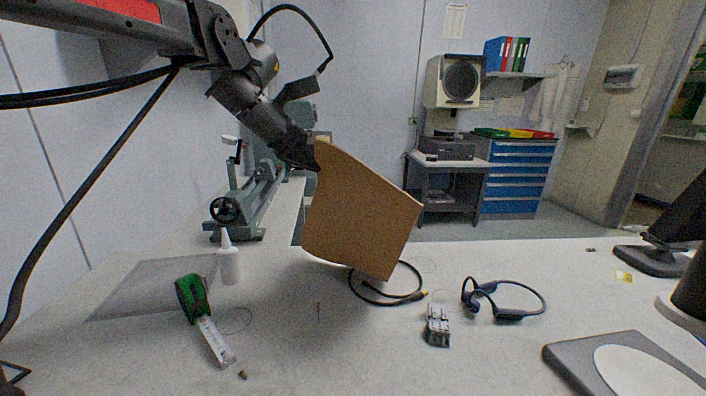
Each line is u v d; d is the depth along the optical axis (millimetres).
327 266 588
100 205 602
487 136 2584
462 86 2400
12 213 434
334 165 455
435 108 2539
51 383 339
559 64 2808
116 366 362
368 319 451
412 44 2648
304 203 1600
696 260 282
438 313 444
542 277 573
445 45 2682
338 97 2755
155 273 547
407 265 595
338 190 476
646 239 637
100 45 598
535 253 663
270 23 2439
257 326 431
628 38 2534
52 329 415
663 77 2268
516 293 523
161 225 822
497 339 421
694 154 2956
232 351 388
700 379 347
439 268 593
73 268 537
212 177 1188
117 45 601
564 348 385
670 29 2207
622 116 2590
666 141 3199
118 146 261
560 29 2737
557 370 375
